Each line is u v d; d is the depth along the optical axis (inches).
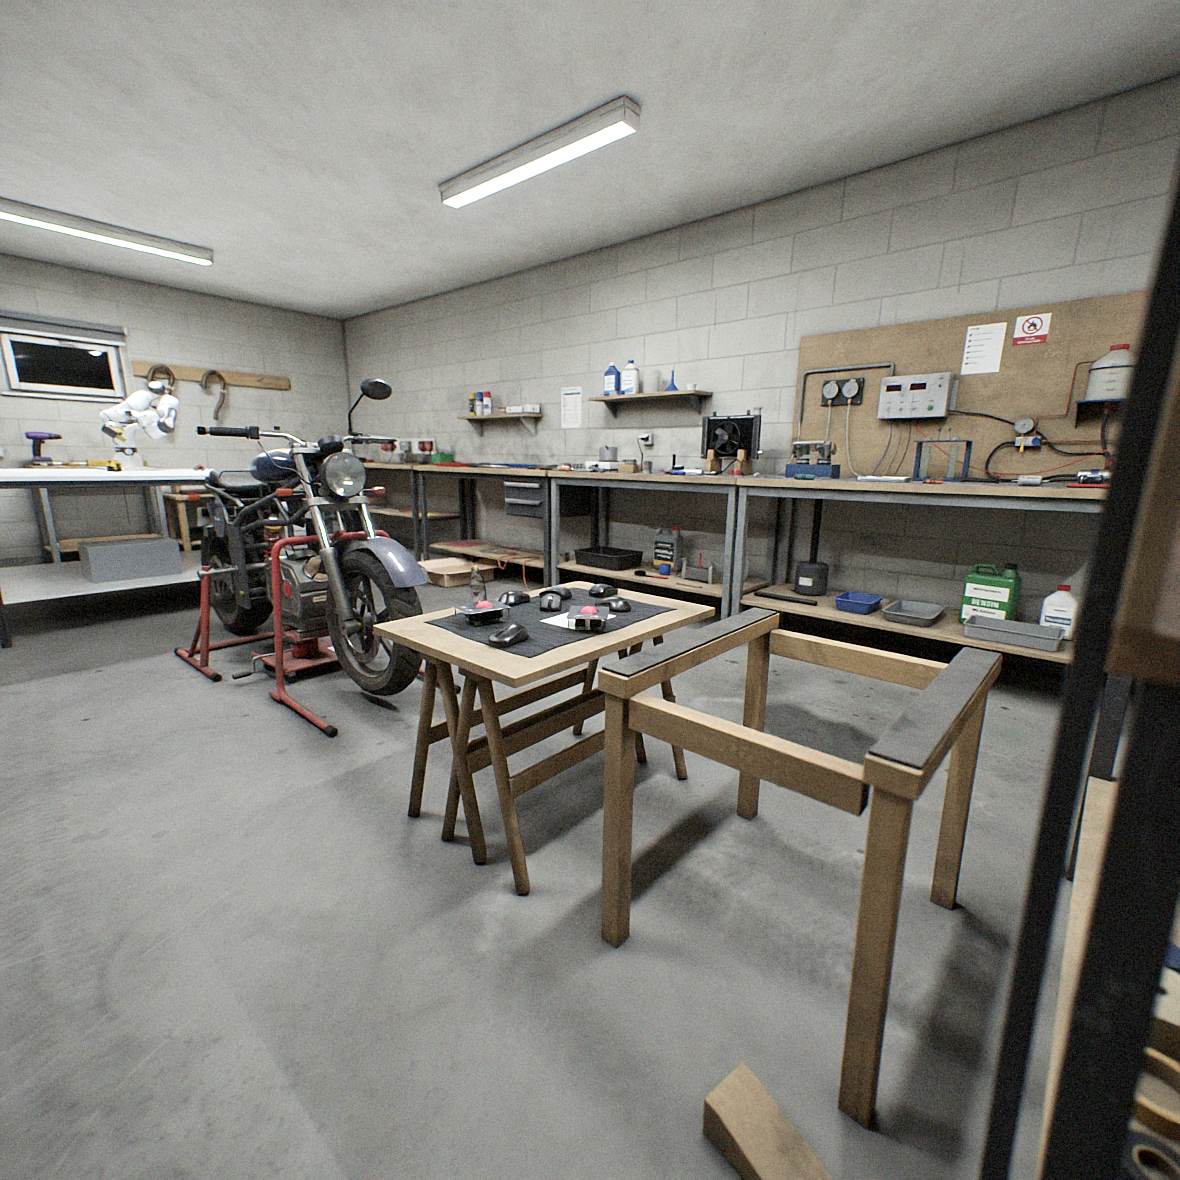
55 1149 35.69
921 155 113.44
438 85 93.59
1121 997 17.19
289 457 96.36
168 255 167.62
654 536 157.19
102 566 139.01
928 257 114.99
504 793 54.26
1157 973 16.58
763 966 47.78
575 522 186.43
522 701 74.18
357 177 124.74
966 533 117.74
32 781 73.58
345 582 95.55
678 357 153.39
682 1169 34.52
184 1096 38.27
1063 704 16.90
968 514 117.03
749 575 149.78
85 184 132.67
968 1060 40.99
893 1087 39.13
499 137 108.07
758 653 62.48
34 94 100.20
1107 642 16.07
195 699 97.43
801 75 90.36
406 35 82.95
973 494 94.33
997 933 51.71
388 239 159.83
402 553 89.39
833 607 119.82
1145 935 16.60
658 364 157.63
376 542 91.22
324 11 79.10
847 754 81.69
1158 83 93.26
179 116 104.55
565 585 81.51
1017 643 96.42
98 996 45.10
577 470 152.98
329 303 229.55
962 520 117.84
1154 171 94.68
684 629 139.36
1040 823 17.73
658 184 125.46
